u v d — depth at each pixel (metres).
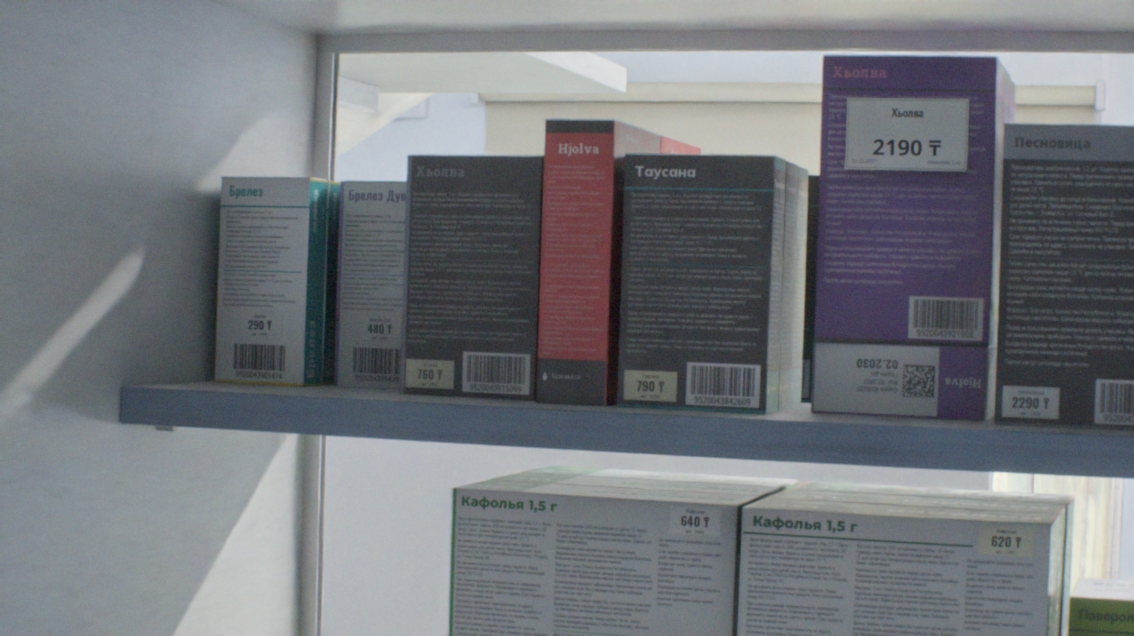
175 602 0.912
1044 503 0.863
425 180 0.871
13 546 0.783
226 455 0.957
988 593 0.784
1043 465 0.740
